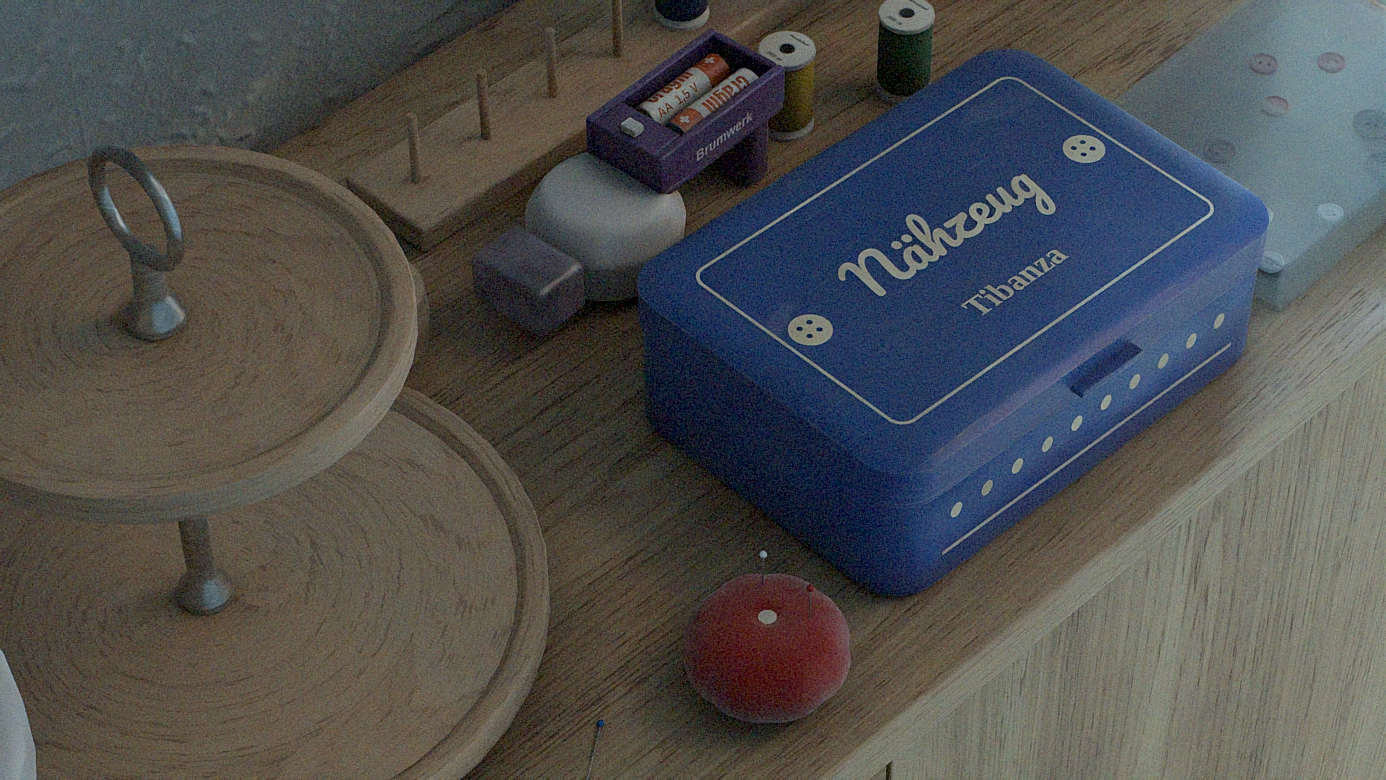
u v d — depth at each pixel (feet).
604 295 4.483
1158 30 4.940
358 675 4.008
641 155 4.440
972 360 4.122
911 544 4.115
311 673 4.008
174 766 3.911
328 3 4.741
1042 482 4.257
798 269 4.220
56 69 4.407
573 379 4.435
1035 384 4.102
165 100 4.600
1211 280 4.266
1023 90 4.459
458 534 4.160
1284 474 4.663
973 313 4.176
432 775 3.897
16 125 4.409
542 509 4.281
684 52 4.565
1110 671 4.585
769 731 4.053
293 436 3.617
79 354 3.691
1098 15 4.959
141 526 4.156
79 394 3.651
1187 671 4.802
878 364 4.113
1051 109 4.435
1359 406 4.733
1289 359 4.493
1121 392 4.273
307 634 4.048
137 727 3.948
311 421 3.632
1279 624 4.977
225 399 3.651
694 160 4.487
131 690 3.984
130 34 4.475
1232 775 5.191
